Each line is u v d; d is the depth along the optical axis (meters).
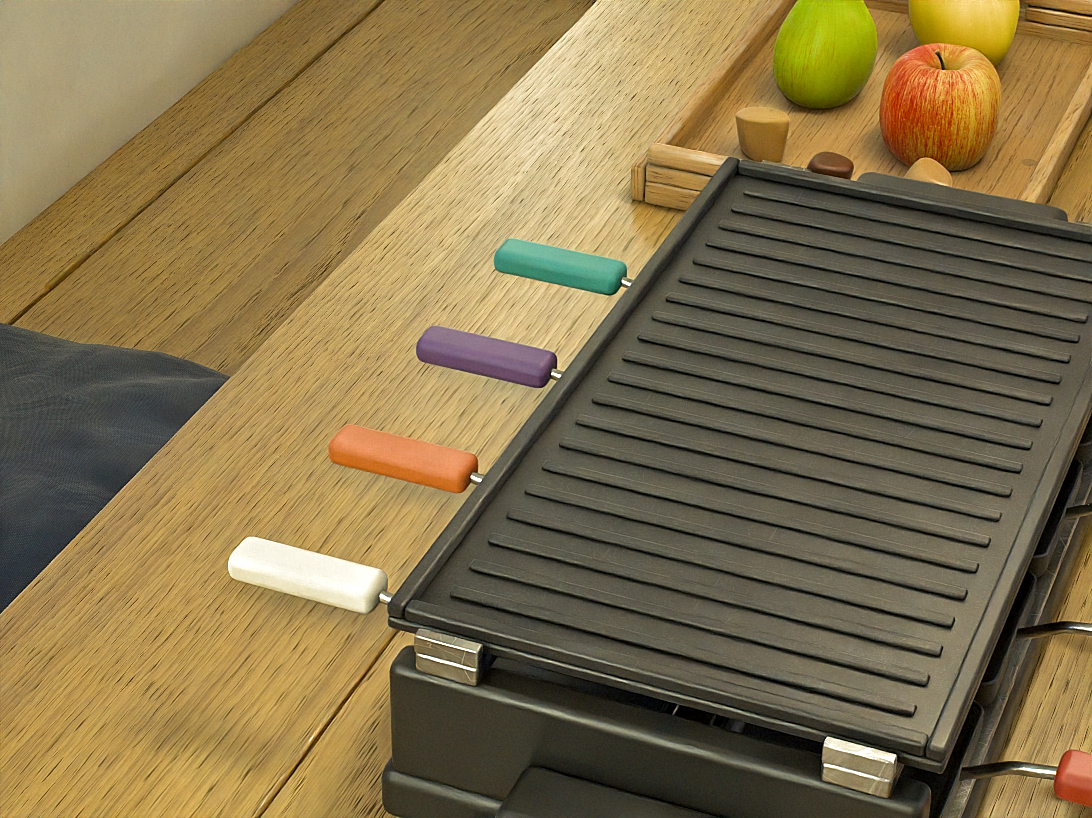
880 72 1.686
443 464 1.165
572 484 1.088
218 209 2.131
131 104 2.235
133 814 1.068
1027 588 1.133
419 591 1.015
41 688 1.138
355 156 2.216
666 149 1.513
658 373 1.165
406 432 1.320
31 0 2.043
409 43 2.418
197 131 2.254
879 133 1.609
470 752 1.014
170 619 1.182
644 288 1.221
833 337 1.194
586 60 1.711
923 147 1.549
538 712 0.988
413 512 1.258
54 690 1.137
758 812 0.970
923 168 1.506
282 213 2.126
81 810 1.070
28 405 1.664
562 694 0.992
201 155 2.217
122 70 2.207
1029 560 1.047
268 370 1.370
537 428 1.113
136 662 1.155
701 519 1.067
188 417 1.669
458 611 1.000
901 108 1.546
